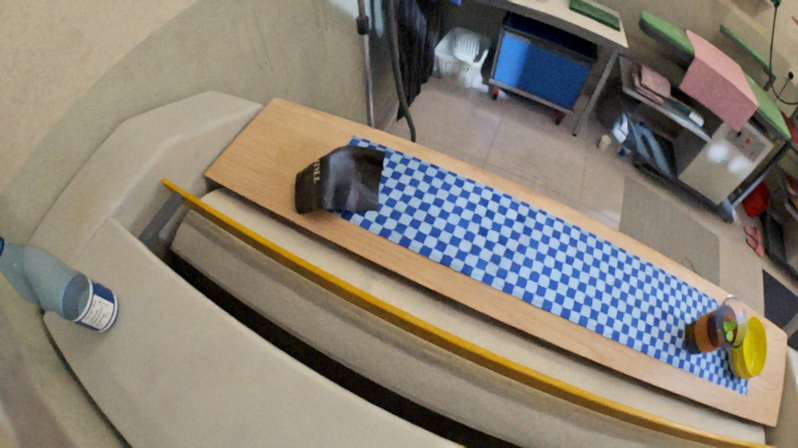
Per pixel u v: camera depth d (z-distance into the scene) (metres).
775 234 1.156
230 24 0.755
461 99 2.067
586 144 1.810
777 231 1.160
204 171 0.632
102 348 0.339
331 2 1.077
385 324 0.451
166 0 0.559
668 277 0.414
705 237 1.362
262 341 0.343
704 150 1.246
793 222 0.991
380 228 0.520
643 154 1.648
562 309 0.423
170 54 0.643
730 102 0.891
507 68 1.815
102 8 0.439
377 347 0.441
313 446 0.280
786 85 0.696
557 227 0.490
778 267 1.085
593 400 0.291
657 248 1.394
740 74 0.871
